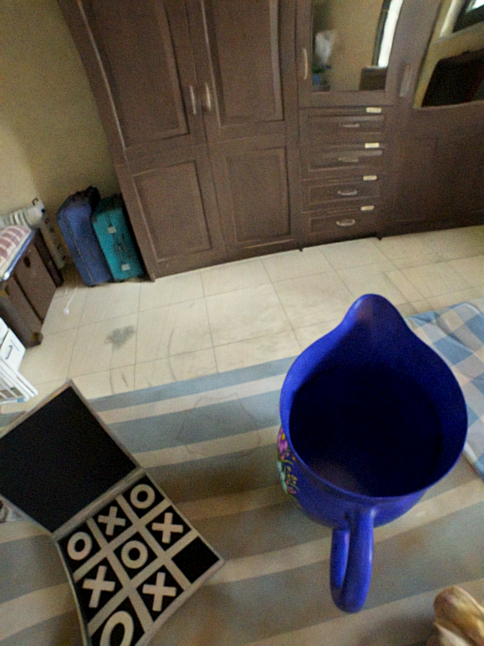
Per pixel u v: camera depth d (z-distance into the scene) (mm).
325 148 1588
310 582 174
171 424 280
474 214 2103
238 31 1122
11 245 1581
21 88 1521
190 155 1501
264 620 162
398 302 1639
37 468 187
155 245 1832
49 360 1635
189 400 297
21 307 1578
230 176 1631
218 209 1749
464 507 191
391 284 1751
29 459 184
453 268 1804
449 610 142
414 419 192
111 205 1765
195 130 1413
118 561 189
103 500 220
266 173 1648
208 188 1650
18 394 1474
